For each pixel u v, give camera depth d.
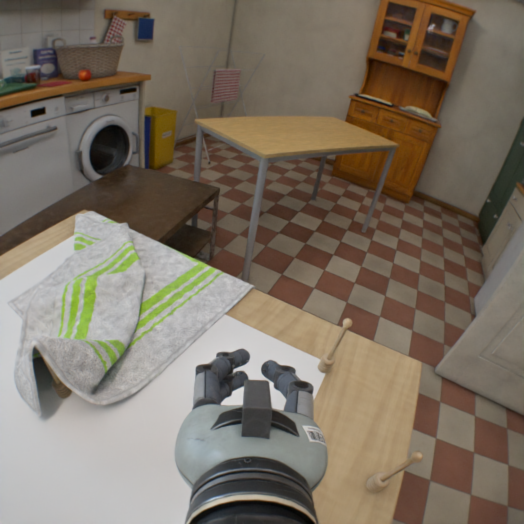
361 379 0.465
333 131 1.893
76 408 0.353
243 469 0.125
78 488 0.279
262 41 3.131
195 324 0.495
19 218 1.449
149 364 0.424
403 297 1.870
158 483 0.306
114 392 0.373
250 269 1.852
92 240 0.608
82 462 0.303
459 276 2.172
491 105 2.481
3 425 0.306
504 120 2.488
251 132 1.556
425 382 1.386
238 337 0.495
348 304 1.746
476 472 1.030
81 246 0.582
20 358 0.381
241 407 0.172
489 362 1.243
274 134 1.591
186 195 1.503
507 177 2.418
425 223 2.786
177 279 0.570
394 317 1.717
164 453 0.335
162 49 2.486
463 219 3.085
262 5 2.896
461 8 1.934
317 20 2.778
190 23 2.602
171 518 0.278
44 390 0.360
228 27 3.116
